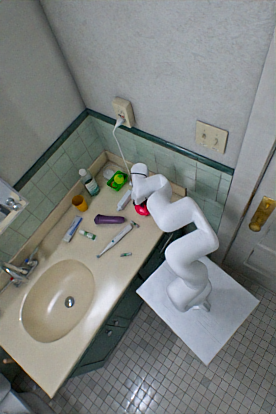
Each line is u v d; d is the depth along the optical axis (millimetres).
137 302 1790
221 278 1317
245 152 870
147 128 1130
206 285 949
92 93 1157
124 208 1461
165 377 1794
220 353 1805
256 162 878
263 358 1754
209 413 1673
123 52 851
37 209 1325
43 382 1147
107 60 927
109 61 925
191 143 1036
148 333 1932
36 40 935
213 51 669
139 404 1752
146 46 778
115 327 1575
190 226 1775
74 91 1182
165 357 1846
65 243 1425
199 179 1204
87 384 1851
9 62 894
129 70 903
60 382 1137
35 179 1221
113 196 1506
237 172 981
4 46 858
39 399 1827
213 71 716
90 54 953
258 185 1039
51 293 1454
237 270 1993
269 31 559
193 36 667
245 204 1129
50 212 1420
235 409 1661
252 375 1723
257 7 536
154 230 1375
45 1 867
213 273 1334
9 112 977
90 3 769
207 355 1183
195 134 977
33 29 909
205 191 1262
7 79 915
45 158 1205
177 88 842
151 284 1359
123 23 759
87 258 1366
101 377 1856
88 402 1803
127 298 1525
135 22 733
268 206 1047
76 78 1132
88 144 1417
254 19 557
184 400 1722
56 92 1107
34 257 1418
